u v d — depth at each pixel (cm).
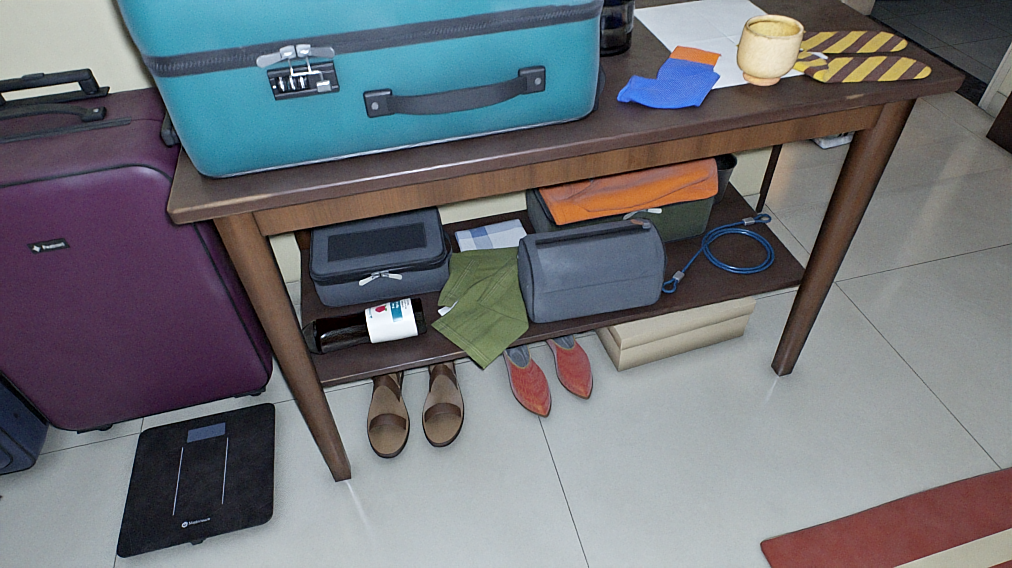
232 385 131.3
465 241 136.7
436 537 117.4
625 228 115.4
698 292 124.1
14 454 124.1
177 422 134.5
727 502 120.3
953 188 186.8
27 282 102.7
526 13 71.6
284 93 70.3
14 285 102.4
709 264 129.7
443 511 120.9
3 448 122.1
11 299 104.0
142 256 105.0
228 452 128.9
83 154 96.0
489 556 114.5
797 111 85.3
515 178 86.8
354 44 69.1
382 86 73.2
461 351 115.5
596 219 124.4
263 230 82.6
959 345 145.1
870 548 112.3
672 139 83.5
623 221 118.2
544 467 126.8
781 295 158.3
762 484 122.6
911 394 136.1
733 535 115.7
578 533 117.0
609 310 119.6
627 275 113.8
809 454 126.8
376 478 126.3
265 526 120.0
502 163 79.4
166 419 138.1
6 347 110.2
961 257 165.8
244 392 134.0
